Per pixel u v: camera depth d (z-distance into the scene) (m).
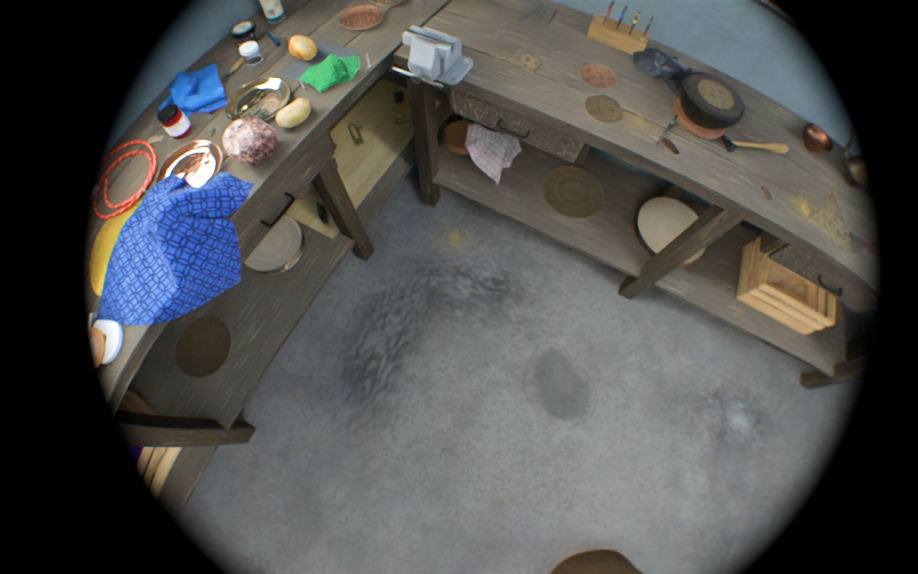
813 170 0.996
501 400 1.450
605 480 1.352
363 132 1.676
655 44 1.165
